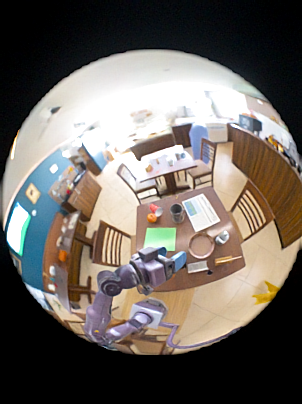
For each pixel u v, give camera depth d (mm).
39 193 1074
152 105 3253
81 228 1917
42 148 1109
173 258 191
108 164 4397
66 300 359
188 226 674
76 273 1240
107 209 2308
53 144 1733
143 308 339
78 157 4956
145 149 2973
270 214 312
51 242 1131
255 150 848
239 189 1401
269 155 542
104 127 3899
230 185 1534
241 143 1159
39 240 849
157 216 818
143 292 188
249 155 1079
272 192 699
